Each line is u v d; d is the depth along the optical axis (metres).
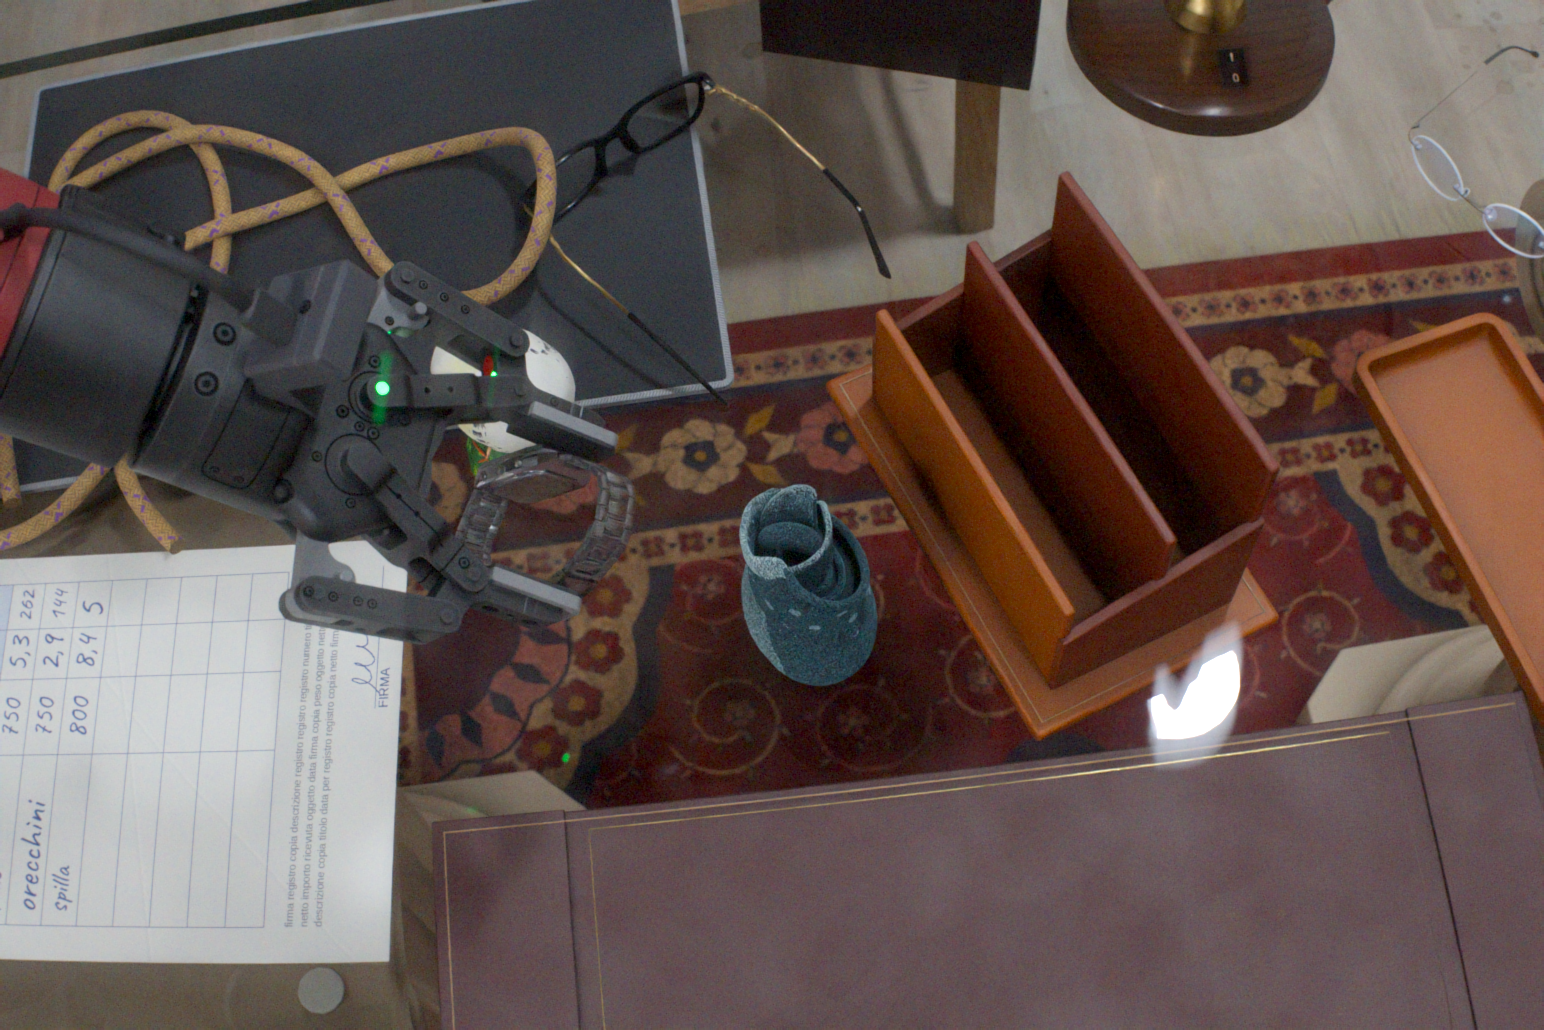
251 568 0.877
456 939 0.782
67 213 0.520
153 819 0.820
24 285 0.548
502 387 0.668
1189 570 0.769
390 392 0.635
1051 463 0.832
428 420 0.650
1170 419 0.798
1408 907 0.769
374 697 0.842
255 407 0.591
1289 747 0.806
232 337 0.588
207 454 0.593
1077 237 0.807
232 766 0.831
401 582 0.868
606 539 0.672
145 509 0.883
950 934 0.776
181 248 0.602
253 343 0.563
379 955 0.784
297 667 0.852
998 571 0.820
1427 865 0.777
